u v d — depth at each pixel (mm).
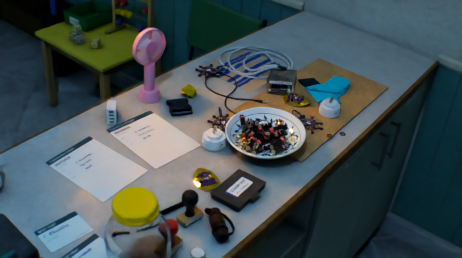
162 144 1280
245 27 2242
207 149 1274
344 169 1425
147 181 1159
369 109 1492
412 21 1861
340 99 1520
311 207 1391
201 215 1065
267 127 1316
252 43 1817
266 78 1601
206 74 1591
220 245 1010
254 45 1804
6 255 746
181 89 1471
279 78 1518
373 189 1834
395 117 1669
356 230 1896
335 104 1422
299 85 1573
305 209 1409
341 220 1641
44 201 1072
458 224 2052
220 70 1627
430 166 2046
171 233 942
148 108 1416
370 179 1730
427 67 1773
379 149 1661
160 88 1511
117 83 3287
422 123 1997
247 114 1336
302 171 1228
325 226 1515
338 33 1958
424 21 1827
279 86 1517
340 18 2069
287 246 1390
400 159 2020
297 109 1455
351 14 2027
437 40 1822
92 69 2598
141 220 794
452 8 1729
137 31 2855
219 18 2334
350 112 1461
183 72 1603
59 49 2751
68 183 1129
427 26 1827
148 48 1357
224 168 1219
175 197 1121
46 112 2999
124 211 797
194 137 1316
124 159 1218
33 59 3566
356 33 1975
